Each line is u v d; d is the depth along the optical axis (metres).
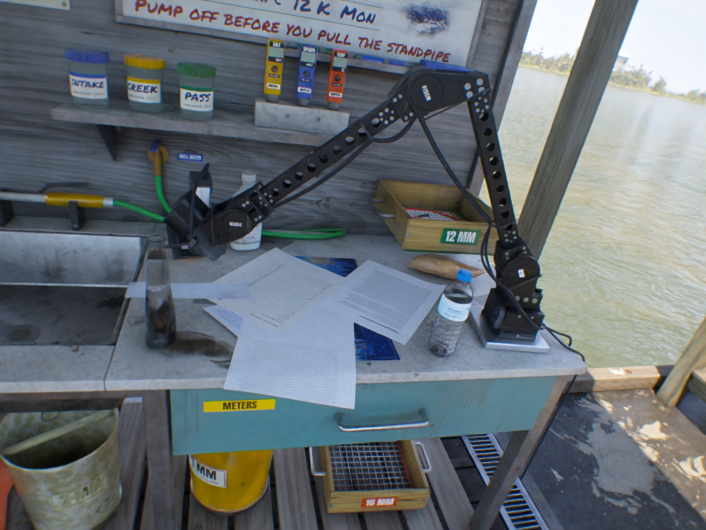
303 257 1.154
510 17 1.147
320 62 1.104
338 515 1.240
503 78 1.203
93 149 1.086
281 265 1.098
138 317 0.844
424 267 1.168
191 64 0.949
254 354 0.807
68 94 1.016
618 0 1.254
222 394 0.773
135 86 0.933
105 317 1.049
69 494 0.971
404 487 1.333
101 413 1.064
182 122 0.932
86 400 0.815
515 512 1.653
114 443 1.042
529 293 0.919
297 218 1.296
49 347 0.738
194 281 0.979
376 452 1.428
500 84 1.210
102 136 0.975
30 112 1.016
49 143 1.057
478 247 1.124
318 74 1.116
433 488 1.366
